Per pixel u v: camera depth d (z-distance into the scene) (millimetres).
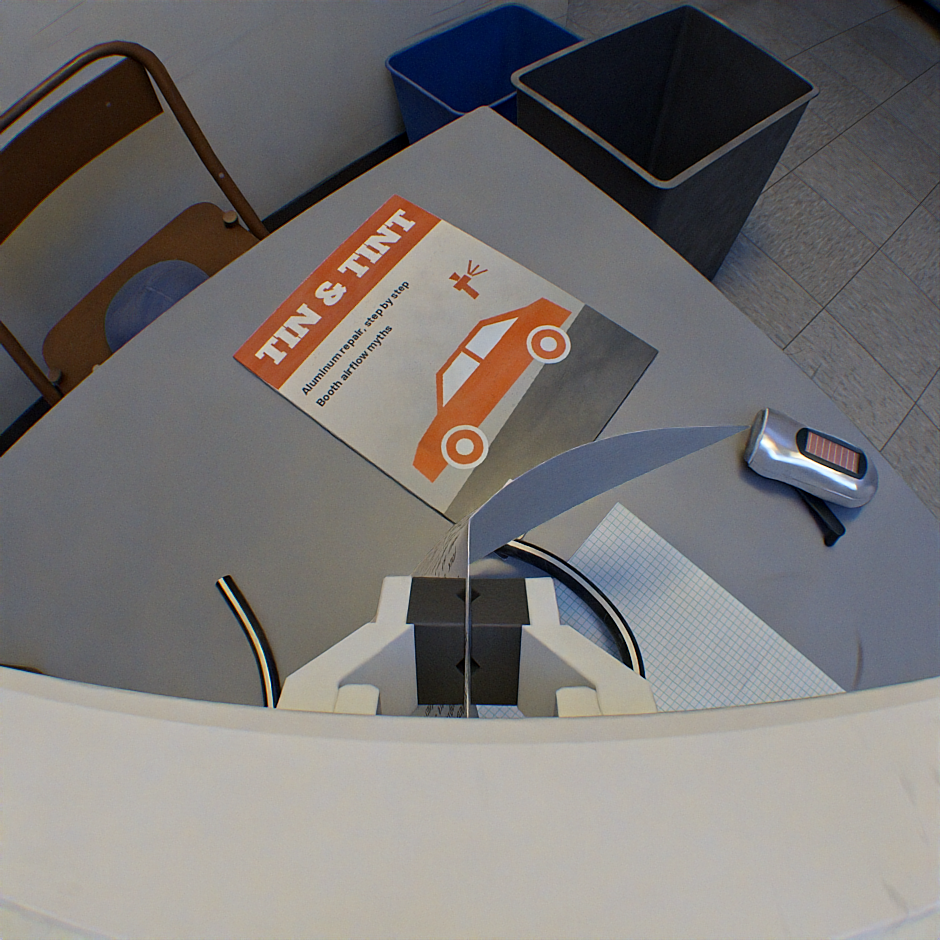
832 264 1477
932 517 498
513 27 1312
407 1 1139
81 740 68
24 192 734
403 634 108
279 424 524
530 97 871
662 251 582
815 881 53
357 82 1245
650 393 534
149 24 814
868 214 1542
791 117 931
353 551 491
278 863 57
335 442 519
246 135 1161
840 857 55
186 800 62
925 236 1529
